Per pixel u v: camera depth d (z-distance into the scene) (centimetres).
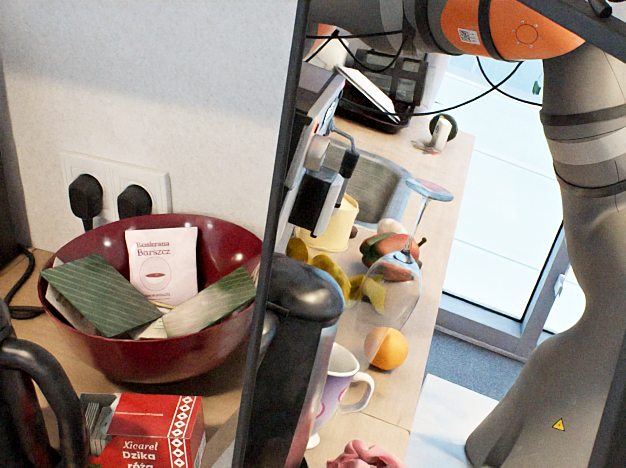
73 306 152.6
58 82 164.9
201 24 151.0
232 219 162.6
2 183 172.3
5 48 166.3
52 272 152.7
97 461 139.1
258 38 148.4
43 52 163.7
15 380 127.4
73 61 162.2
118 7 155.2
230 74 152.5
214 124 157.0
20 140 172.6
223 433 148.3
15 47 165.4
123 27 156.3
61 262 156.1
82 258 158.3
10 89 169.2
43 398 152.9
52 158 171.5
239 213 161.7
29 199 177.0
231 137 156.7
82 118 165.9
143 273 161.9
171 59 155.3
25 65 166.1
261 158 156.2
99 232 161.5
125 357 144.0
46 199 175.6
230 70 152.2
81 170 168.7
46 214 176.9
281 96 150.8
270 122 153.2
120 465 139.0
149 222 163.5
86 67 161.7
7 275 175.1
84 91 163.7
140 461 138.4
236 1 147.4
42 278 153.0
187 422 138.1
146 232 162.3
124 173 165.6
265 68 149.9
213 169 160.3
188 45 153.3
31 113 169.5
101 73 161.1
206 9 149.8
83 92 163.8
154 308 158.2
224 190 161.0
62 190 173.4
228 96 154.1
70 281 153.2
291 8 144.7
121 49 158.0
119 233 162.8
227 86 153.5
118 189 167.3
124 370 146.0
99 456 138.8
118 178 166.4
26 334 163.7
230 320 144.1
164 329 154.5
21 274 175.1
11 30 164.4
